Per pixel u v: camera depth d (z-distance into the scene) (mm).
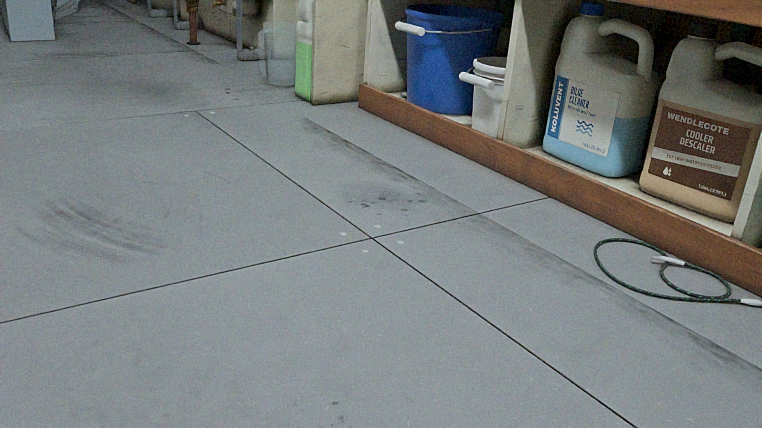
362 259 956
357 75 1745
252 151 1354
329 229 1040
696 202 1101
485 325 818
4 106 1535
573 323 835
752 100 1029
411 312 835
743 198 936
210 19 2602
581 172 1258
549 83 1338
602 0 1336
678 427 666
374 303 848
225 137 1424
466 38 1493
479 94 1409
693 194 1103
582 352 778
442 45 1504
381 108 1632
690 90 1073
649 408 691
